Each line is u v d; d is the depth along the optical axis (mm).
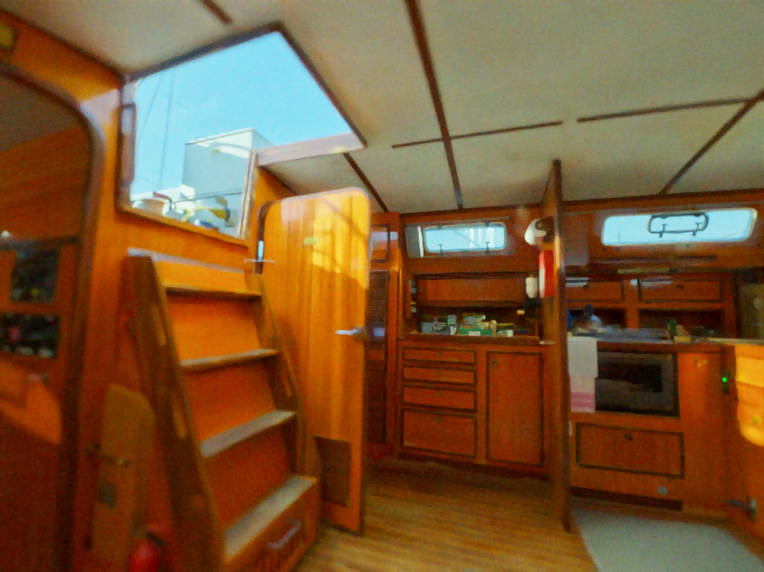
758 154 1548
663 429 1765
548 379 2020
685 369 1760
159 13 924
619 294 2443
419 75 1188
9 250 1216
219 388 1341
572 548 1433
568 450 1582
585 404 1844
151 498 1040
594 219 2162
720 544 1417
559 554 1396
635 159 1680
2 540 1076
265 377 1619
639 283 2400
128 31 986
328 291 1707
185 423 1021
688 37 964
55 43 986
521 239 2359
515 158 1750
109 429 1060
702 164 1670
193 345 1300
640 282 2399
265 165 1957
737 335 2179
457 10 920
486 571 1302
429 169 1912
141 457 1022
